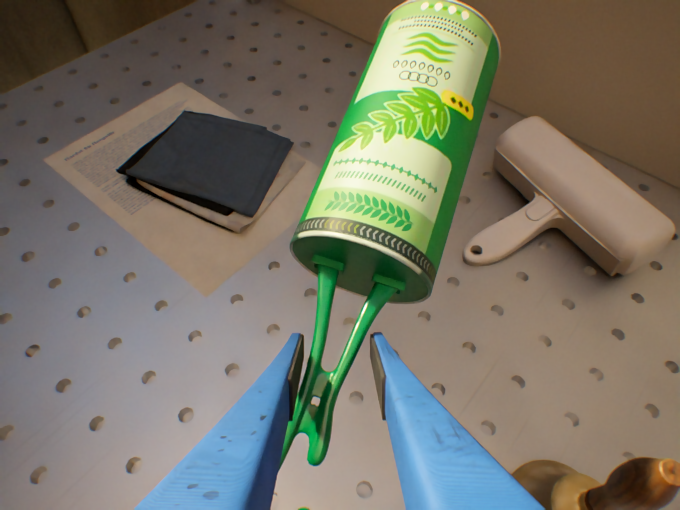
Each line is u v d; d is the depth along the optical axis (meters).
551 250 0.516
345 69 0.702
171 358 0.436
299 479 0.379
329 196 0.174
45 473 0.390
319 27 0.768
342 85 0.680
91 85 0.673
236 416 0.107
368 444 0.396
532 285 0.489
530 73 0.603
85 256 0.500
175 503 0.075
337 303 0.473
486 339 0.453
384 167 0.172
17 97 0.651
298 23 0.781
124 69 0.698
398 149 0.175
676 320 0.469
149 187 0.541
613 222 0.461
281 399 0.121
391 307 0.471
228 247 0.510
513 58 0.606
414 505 0.086
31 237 0.514
